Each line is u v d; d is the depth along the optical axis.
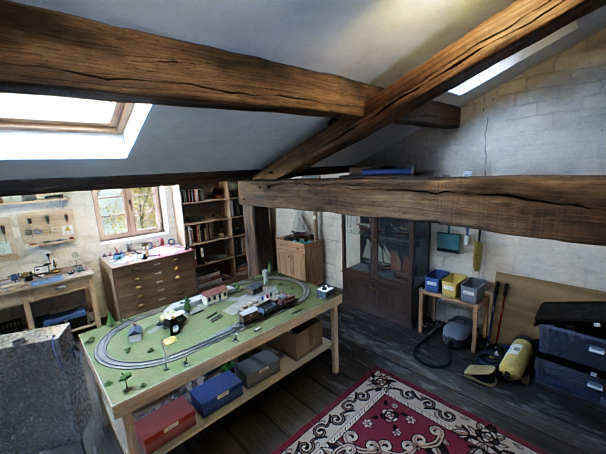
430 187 1.786
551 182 1.393
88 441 2.246
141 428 1.841
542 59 2.598
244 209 3.324
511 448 2.046
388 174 3.433
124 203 4.386
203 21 1.192
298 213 5.065
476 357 2.963
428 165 3.526
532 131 2.791
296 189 2.623
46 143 1.793
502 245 3.113
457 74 1.633
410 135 3.617
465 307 3.484
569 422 2.235
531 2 1.368
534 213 1.452
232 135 2.235
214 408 2.081
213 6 1.141
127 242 4.317
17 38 0.891
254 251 3.311
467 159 3.215
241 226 5.561
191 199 4.614
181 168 2.549
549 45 2.366
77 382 2.324
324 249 4.959
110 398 1.578
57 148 1.830
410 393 2.571
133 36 1.092
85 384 2.465
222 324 2.288
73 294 3.943
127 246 4.231
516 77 2.805
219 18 1.201
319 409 2.452
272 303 2.439
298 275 4.881
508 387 2.602
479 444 2.085
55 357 2.080
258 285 2.835
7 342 2.064
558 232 1.400
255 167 3.097
